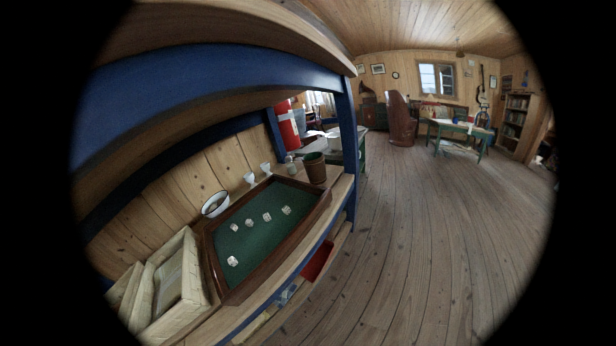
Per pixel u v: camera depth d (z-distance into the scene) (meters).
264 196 0.324
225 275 0.100
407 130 1.190
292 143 0.647
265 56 0.067
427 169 0.764
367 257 0.390
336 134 0.570
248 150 0.447
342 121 0.280
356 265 0.371
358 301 0.207
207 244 0.138
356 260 0.396
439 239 0.258
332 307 0.208
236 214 0.263
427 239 0.306
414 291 0.136
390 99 1.155
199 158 0.268
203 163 0.285
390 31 0.592
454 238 0.194
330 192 0.254
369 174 1.004
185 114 0.096
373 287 0.244
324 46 0.088
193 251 0.113
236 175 0.411
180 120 0.098
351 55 1.570
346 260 0.411
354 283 0.291
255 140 0.469
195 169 0.257
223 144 0.346
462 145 0.575
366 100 2.093
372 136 2.072
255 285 0.093
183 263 0.061
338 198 0.272
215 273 0.085
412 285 0.165
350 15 0.466
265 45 0.060
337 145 0.487
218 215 0.229
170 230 0.140
